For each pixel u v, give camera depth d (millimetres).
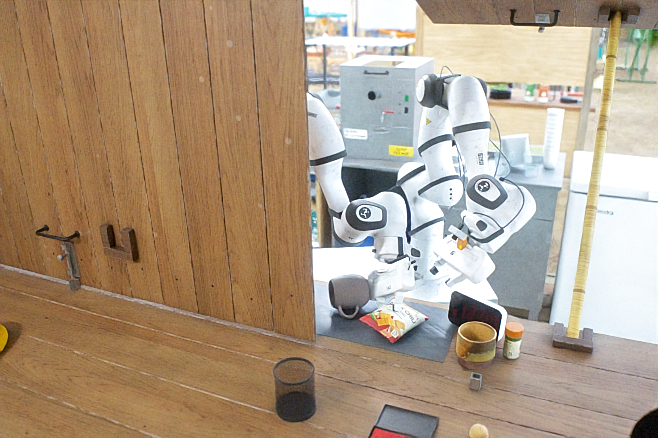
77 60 1367
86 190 1522
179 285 1511
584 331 1390
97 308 1572
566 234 2753
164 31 1236
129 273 1575
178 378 1288
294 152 1218
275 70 1164
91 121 1422
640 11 1532
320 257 2152
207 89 1247
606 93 1502
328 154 1518
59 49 1377
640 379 1238
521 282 2943
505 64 4353
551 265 3695
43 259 1713
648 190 2519
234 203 1334
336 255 2164
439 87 1644
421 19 4476
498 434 1105
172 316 1528
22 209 1666
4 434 1126
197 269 1462
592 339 1359
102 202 1514
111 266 1595
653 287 2669
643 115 7507
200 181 1351
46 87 1442
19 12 1386
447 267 2034
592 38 4039
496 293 3023
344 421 1151
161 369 1319
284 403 1139
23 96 1489
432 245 1938
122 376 1296
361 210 1468
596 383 1232
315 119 1519
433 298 1860
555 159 2890
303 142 1200
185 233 1433
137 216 1479
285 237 1311
